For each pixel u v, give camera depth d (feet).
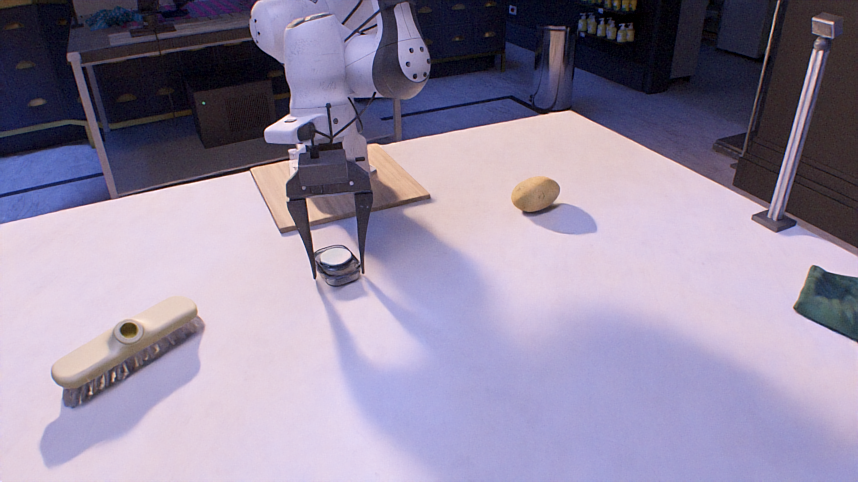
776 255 3.295
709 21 19.720
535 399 2.410
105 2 10.453
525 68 17.337
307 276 3.200
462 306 2.953
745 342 2.670
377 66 2.740
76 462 2.143
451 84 16.016
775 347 2.634
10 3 10.945
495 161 4.468
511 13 19.761
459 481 2.080
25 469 2.107
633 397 2.404
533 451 2.185
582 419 2.312
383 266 3.272
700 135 12.633
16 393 2.448
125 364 2.558
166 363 2.620
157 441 2.238
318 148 2.876
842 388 2.395
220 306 2.980
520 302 2.972
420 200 3.926
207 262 3.335
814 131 8.957
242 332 2.803
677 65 15.598
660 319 2.832
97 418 2.335
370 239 3.521
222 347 2.712
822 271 2.949
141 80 11.994
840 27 2.929
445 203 3.898
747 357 2.584
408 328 2.814
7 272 3.275
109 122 12.109
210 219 3.771
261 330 2.815
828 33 2.954
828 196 8.905
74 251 3.463
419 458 2.169
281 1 3.316
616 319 2.840
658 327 2.781
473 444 2.220
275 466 2.142
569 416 2.327
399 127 10.703
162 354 2.671
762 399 2.365
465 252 3.381
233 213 3.834
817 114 8.839
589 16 15.730
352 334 2.782
